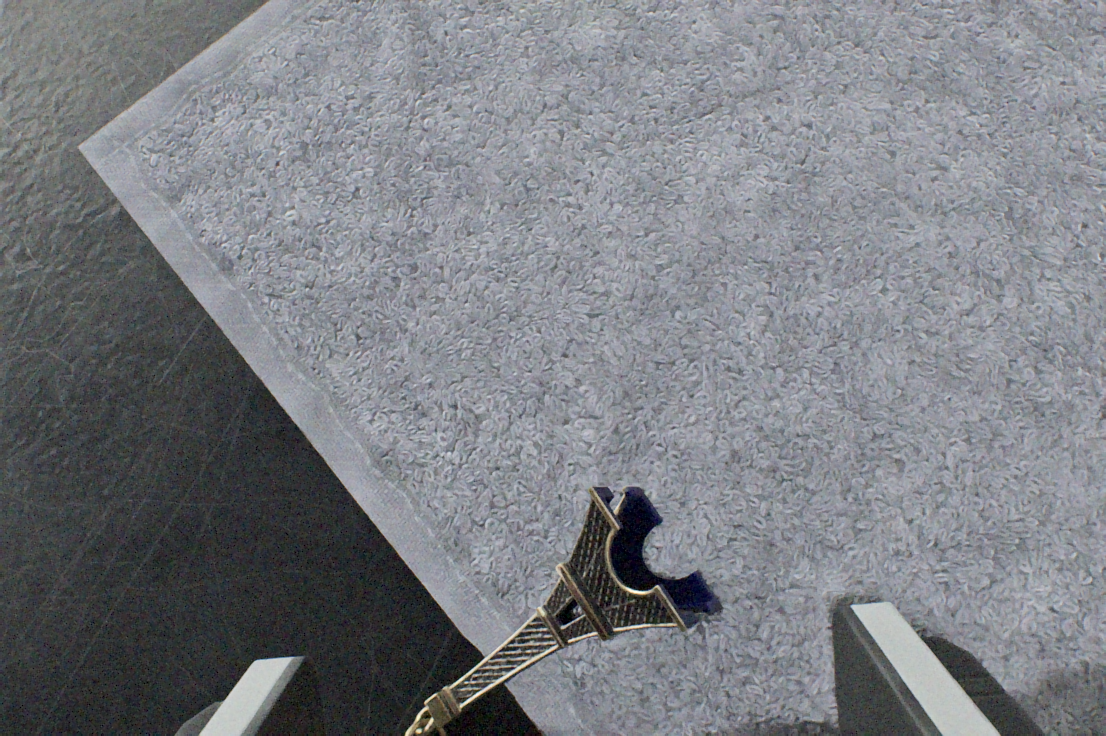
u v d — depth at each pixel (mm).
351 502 168
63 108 194
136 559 168
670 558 157
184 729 117
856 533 156
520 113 181
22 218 188
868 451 159
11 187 190
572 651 155
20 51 198
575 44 184
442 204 177
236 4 197
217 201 181
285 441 172
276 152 183
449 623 161
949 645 117
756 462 160
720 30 182
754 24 182
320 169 181
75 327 181
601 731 151
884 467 159
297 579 165
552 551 159
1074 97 173
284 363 171
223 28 196
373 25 188
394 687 159
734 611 154
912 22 179
